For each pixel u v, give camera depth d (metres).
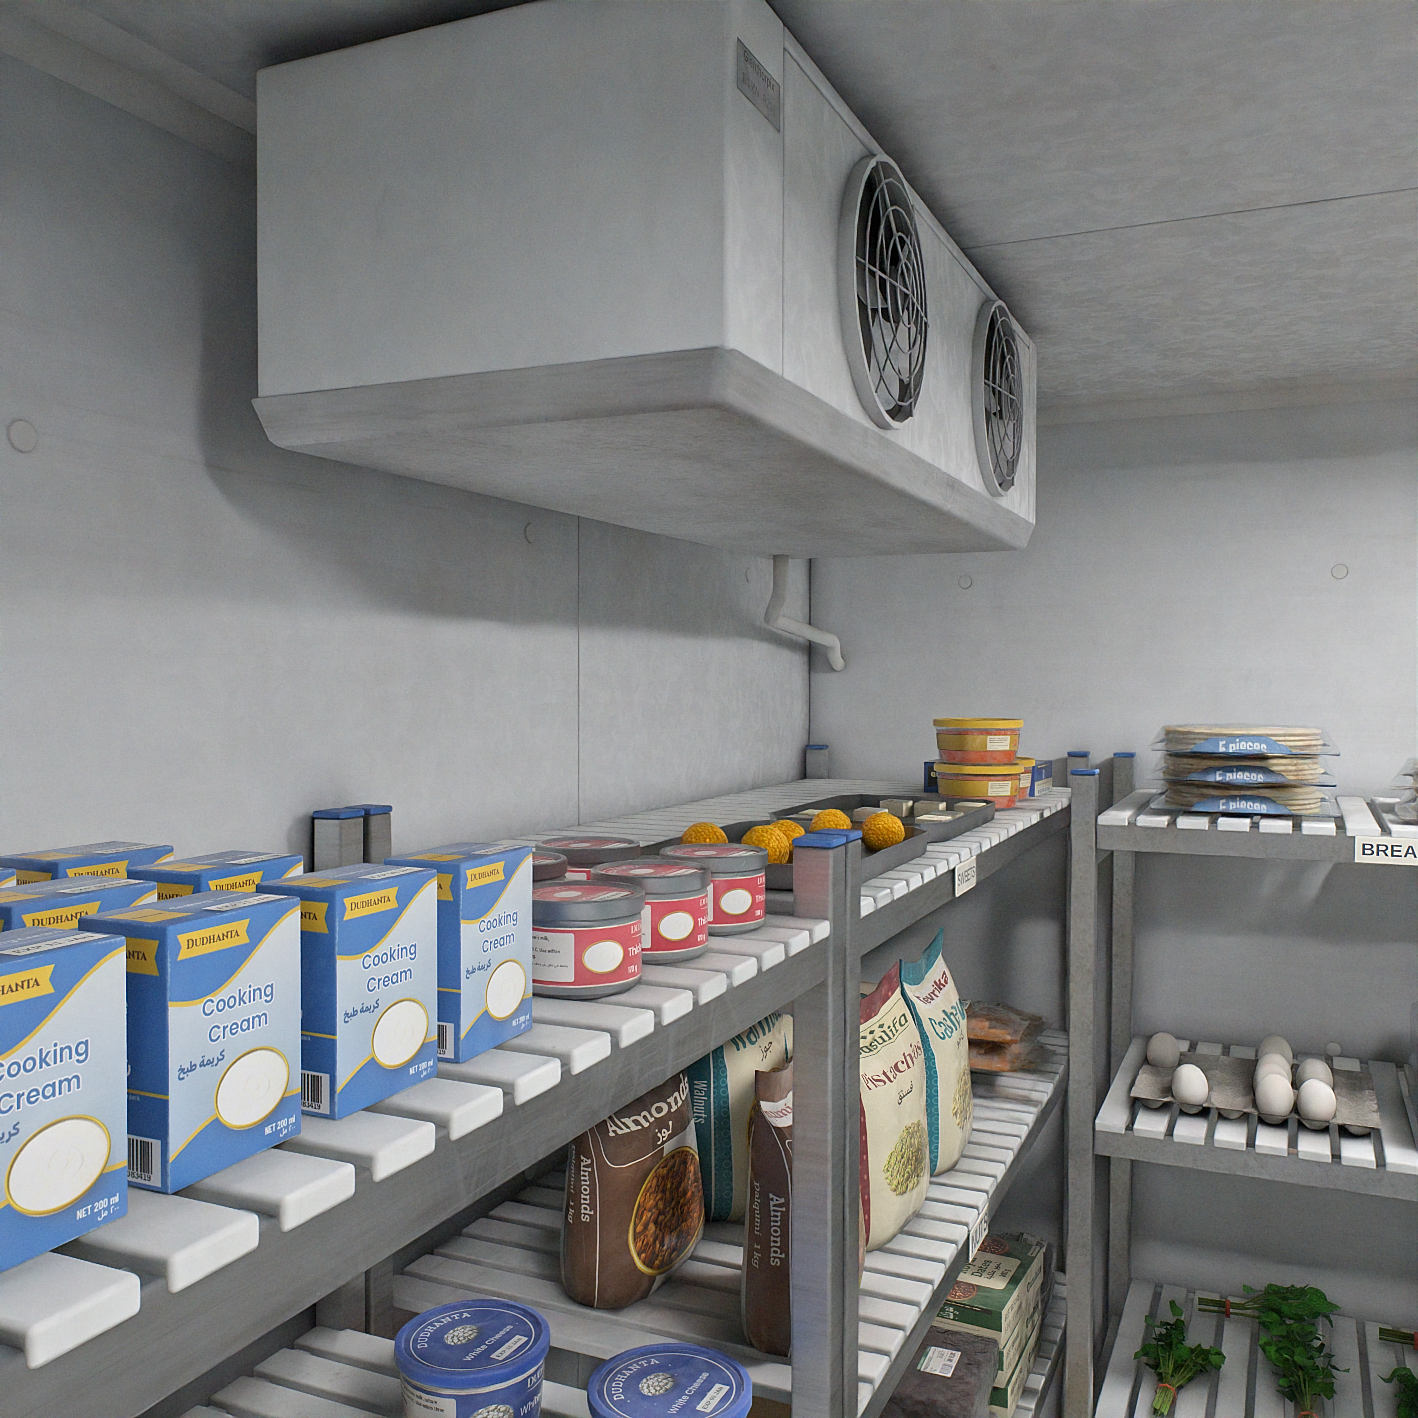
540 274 0.812
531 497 1.175
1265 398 1.927
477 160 0.829
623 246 0.788
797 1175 0.920
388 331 0.860
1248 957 1.956
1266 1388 1.705
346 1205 0.450
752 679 2.004
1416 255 1.342
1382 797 1.878
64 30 0.864
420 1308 1.144
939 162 1.103
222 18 0.865
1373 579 1.878
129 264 0.931
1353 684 1.891
